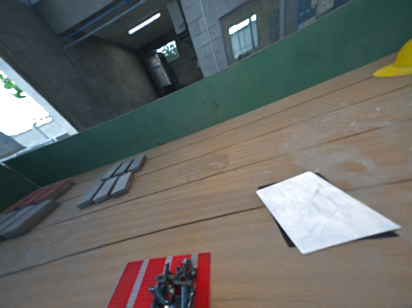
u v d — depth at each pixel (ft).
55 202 3.280
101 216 2.353
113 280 1.420
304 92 3.260
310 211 1.228
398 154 1.390
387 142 1.524
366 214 1.097
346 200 1.209
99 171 4.289
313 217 1.184
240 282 1.039
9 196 4.510
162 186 2.379
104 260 1.643
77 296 1.448
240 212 1.482
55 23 10.145
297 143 1.981
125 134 4.016
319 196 1.301
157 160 3.356
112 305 1.245
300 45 2.981
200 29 10.007
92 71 12.346
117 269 1.491
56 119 8.942
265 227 1.257
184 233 1.506
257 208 1.443
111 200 2.646
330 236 1.059
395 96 2.038
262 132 2.565
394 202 1.116
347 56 3.096
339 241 1.025
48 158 4.479
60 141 4.168
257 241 1.195
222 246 1.263
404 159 1.339
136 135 4.027
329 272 0.938
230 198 1.641
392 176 1.258
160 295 1.039
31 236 2.681
